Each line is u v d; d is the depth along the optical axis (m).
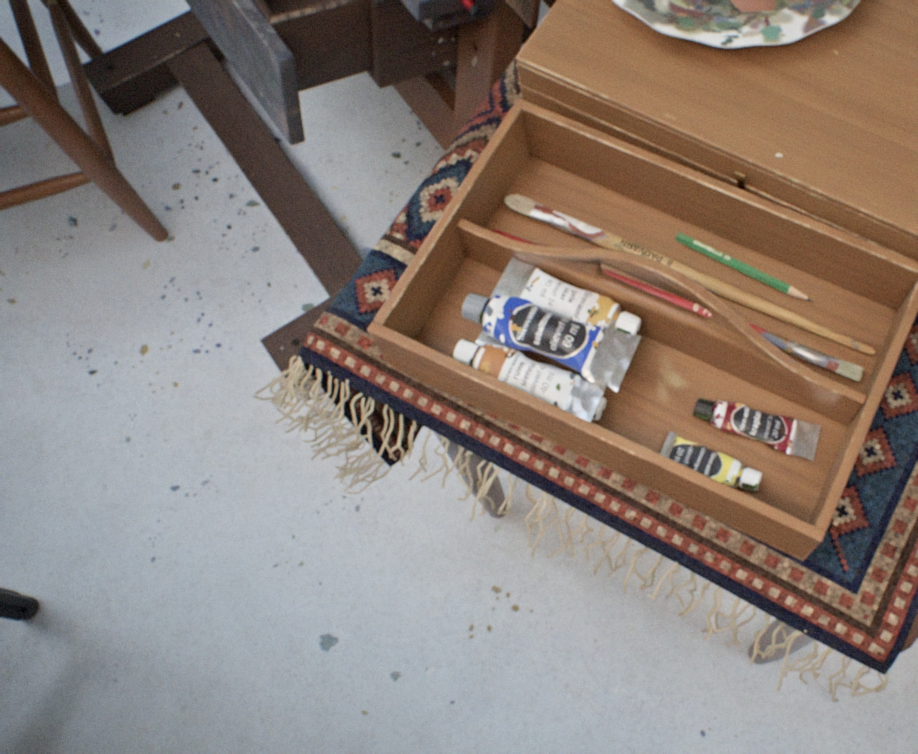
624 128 0.668
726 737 1.135
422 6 0.855
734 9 0.666
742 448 0.644
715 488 0.572
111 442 1.262
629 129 0.666
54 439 1.262
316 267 1.292
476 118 0.745
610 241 0.687
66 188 1.212
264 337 1.249
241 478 1.246
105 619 1.177
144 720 1.135
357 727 1.134
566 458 0.642
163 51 1.418
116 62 1.409
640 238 0.703
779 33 0.639
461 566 1.207
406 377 0.664
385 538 1.219
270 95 0.930
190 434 1.267
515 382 0.611
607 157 0.678
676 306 0.620
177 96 1.469
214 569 1.202
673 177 0.662
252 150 1.360
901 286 0.652
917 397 0.667
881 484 0.643
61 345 1.312
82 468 1.248
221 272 1.357
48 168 1.418
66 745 1.123
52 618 1.177
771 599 0.615
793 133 0.637
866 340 0.674
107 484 1.241
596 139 0.664
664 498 0.634
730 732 1.137
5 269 1.355
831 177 0.625
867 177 0.625
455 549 1.214
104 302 1.337
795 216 0.642
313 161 1.428
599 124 0.679
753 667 1.165
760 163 0.628
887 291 0.666
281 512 1.230
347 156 1.432
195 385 1.293
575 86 0.653
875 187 0.622
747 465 0.639
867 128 0.639
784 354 0.610
